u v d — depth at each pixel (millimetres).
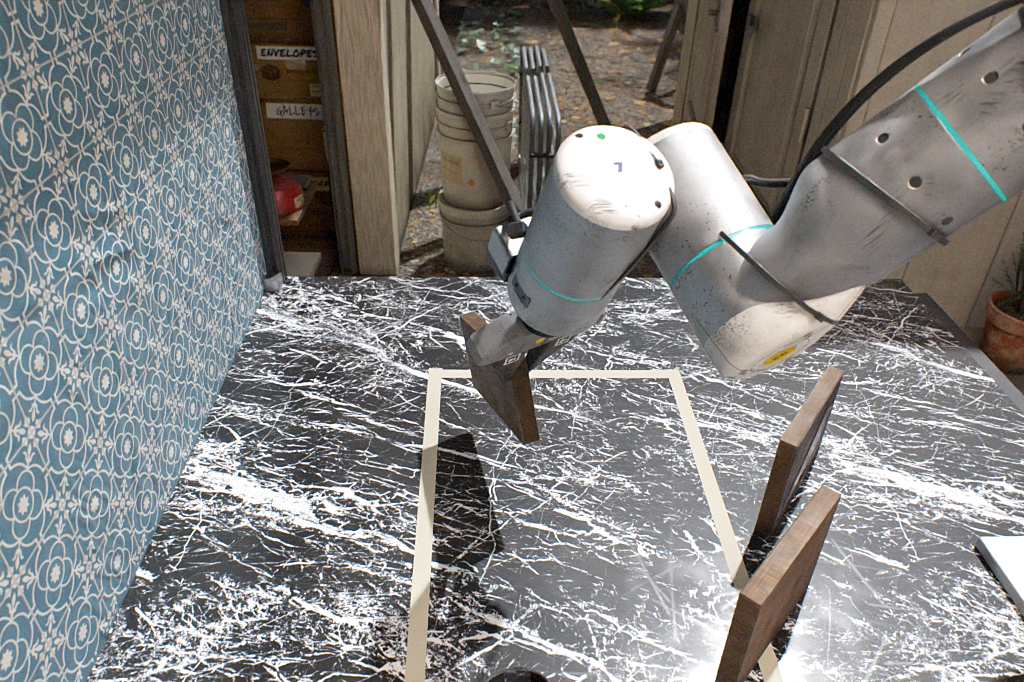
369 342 1319
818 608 892
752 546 967
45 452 719
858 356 1324
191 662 814
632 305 1444
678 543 967
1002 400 1231
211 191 1161
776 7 2274
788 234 580
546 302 692
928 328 1405
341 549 945
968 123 505
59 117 743
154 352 959
